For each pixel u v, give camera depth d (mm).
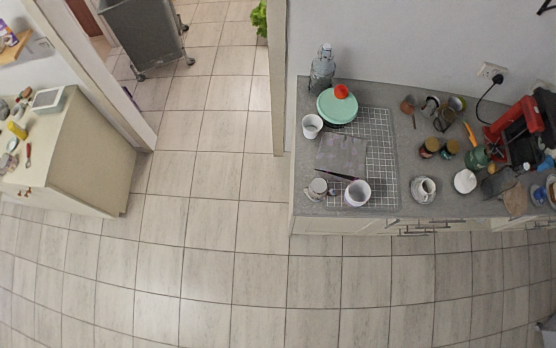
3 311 1594
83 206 1482
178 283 1785
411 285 1768
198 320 1704
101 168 1608
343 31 972
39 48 957
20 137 1110
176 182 2020
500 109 1200
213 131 2152
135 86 2317
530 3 627
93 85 1269
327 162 1090
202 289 1775
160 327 1676
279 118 1581
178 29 2286
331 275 1808
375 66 1137
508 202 1025
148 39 1929
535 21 688
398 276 1793
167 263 1828
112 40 2393
